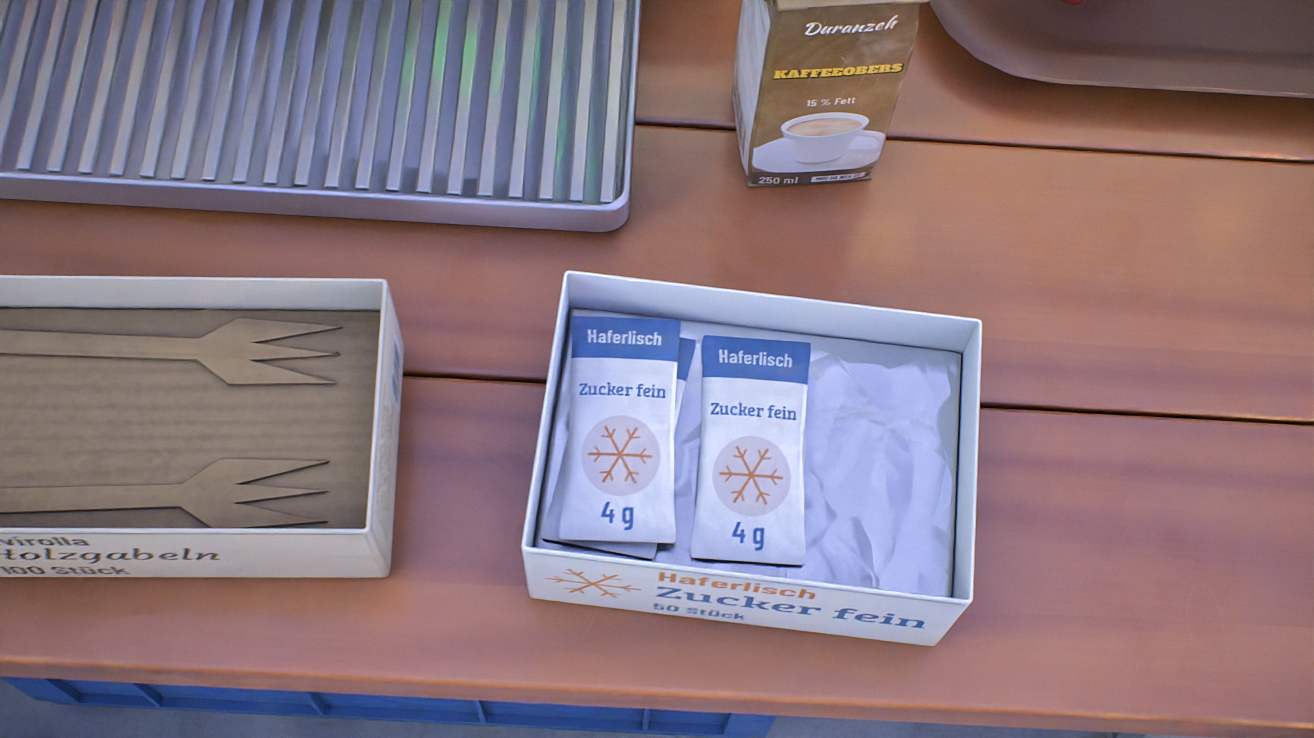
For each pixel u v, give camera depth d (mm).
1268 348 626
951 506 556
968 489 542
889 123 611
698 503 550
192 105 626
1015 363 619
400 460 593
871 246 638
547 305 621
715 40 676
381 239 630
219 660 560
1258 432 612
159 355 567
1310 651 577
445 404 603
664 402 558
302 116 648
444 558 578
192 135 622
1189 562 589
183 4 646
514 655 565
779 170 634
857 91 586
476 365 610
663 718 1287
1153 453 606
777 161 627
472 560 578
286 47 639
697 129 658
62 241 624
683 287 561
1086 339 625
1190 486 601
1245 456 607
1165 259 641
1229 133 667
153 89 651
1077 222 646
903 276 633
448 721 1296
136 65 633
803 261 634
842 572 545
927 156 656
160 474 551
